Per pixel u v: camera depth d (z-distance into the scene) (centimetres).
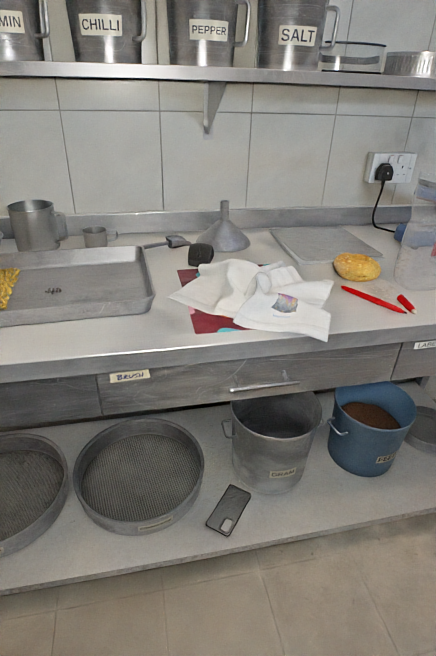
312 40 86.9
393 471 136.9
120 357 68.6
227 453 141.6
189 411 158.7
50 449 135.5
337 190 127.0
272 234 120.0
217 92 94.8
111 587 117.8
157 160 111.4
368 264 92.8
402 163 122.7
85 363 67.8
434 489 131.1
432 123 121.8
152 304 82.7
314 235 119.6
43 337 71.3
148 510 121.6
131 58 83.2
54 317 74.6
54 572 105.6
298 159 119.3
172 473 133.2
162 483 129.8
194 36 82.2
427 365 90.5
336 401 130.5
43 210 99.1
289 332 75.2
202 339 72.3
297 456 119.7
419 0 103.6
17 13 74.9
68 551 110.5
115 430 141.6
